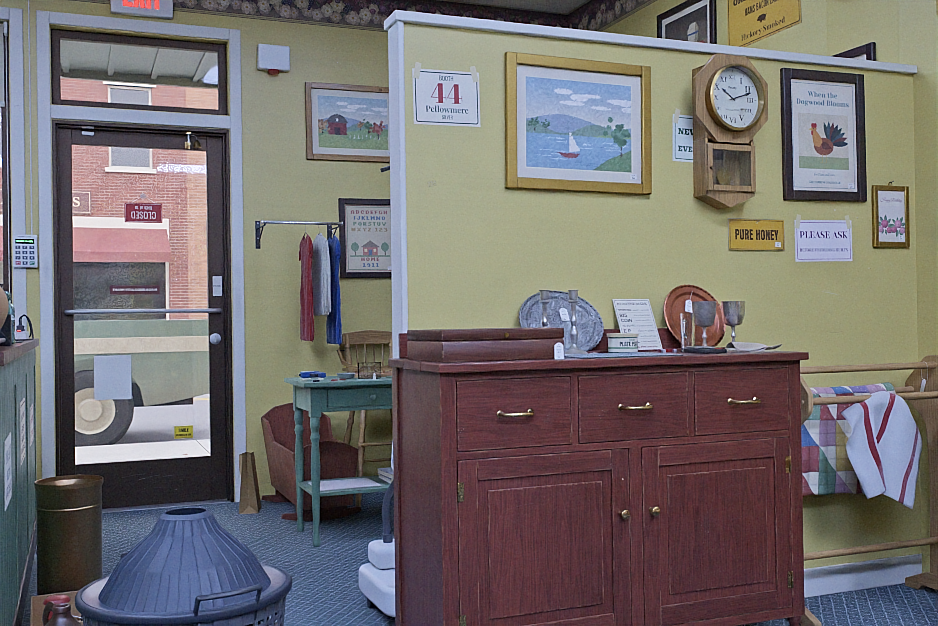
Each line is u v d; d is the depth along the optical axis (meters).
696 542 2.838
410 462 2.807
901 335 3.699
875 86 3.665
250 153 5.568
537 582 2.648
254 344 5.564
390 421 5.857
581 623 2.694
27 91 5.143
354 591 3.664
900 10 3.789
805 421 3.375
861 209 3.634
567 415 2.685
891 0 3.830
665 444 2.803
